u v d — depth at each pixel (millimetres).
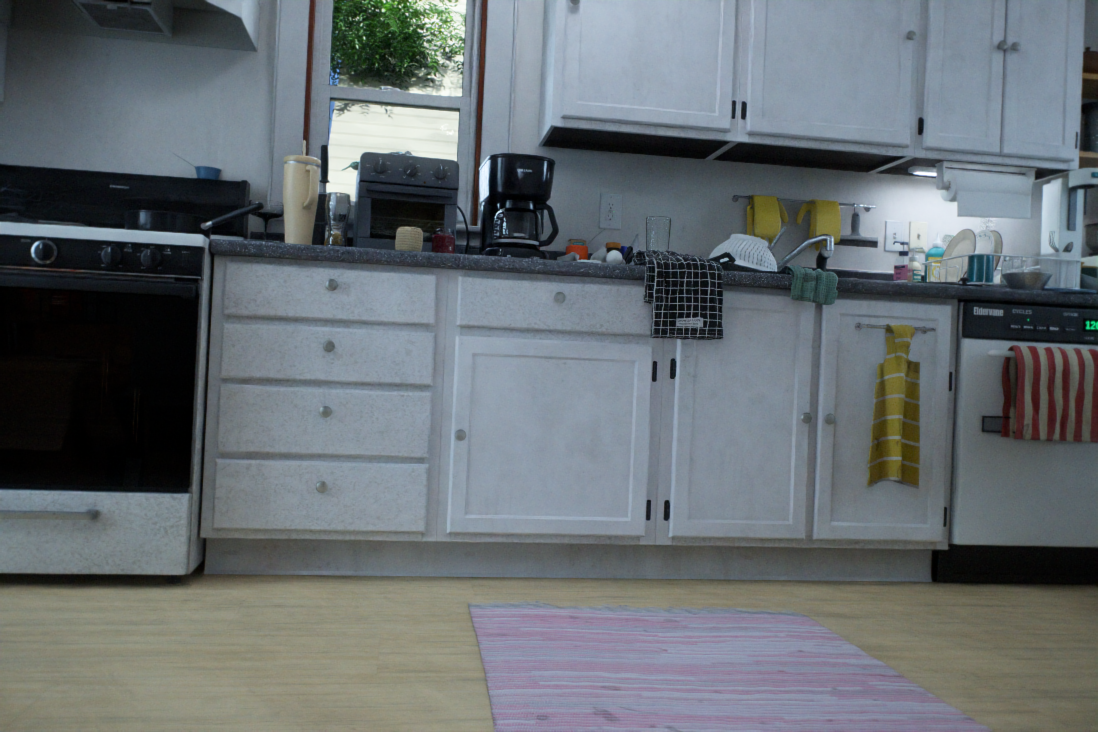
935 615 2535
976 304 2865
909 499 2853
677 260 2698
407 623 2228
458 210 3301
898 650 2189
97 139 3074
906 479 2816
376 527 2604
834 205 3403
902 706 1790
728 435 2767
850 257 3472
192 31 3117
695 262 2698
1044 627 2462
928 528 2856
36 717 1571
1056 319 2906
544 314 2680
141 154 3095
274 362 2565
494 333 2678
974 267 3068
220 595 2406
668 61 3045
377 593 2498
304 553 2679
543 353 2679
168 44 3110
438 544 2737
